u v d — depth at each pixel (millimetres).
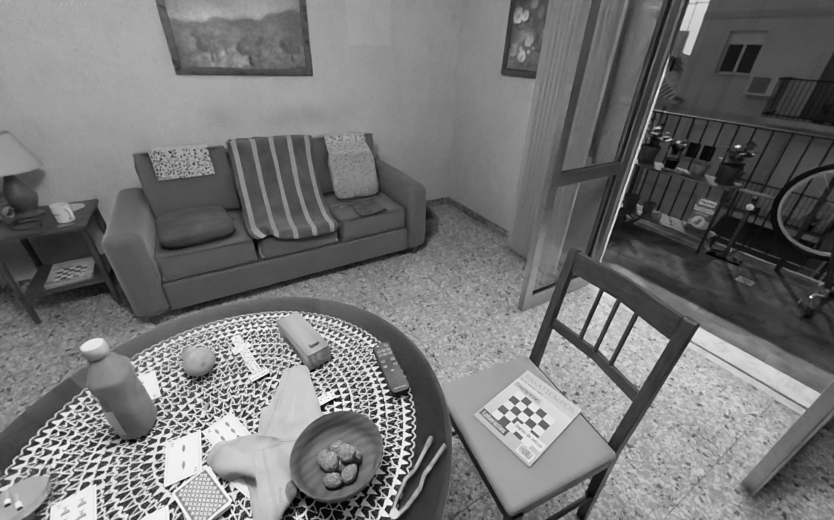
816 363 2008
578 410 1145
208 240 2051
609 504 1344
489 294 2462
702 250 3130
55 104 2025
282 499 610
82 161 2194
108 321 2102
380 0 2649
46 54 1924
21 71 1906
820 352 2085
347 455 663
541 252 2100
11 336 1972
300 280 2528
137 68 2134
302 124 2757
